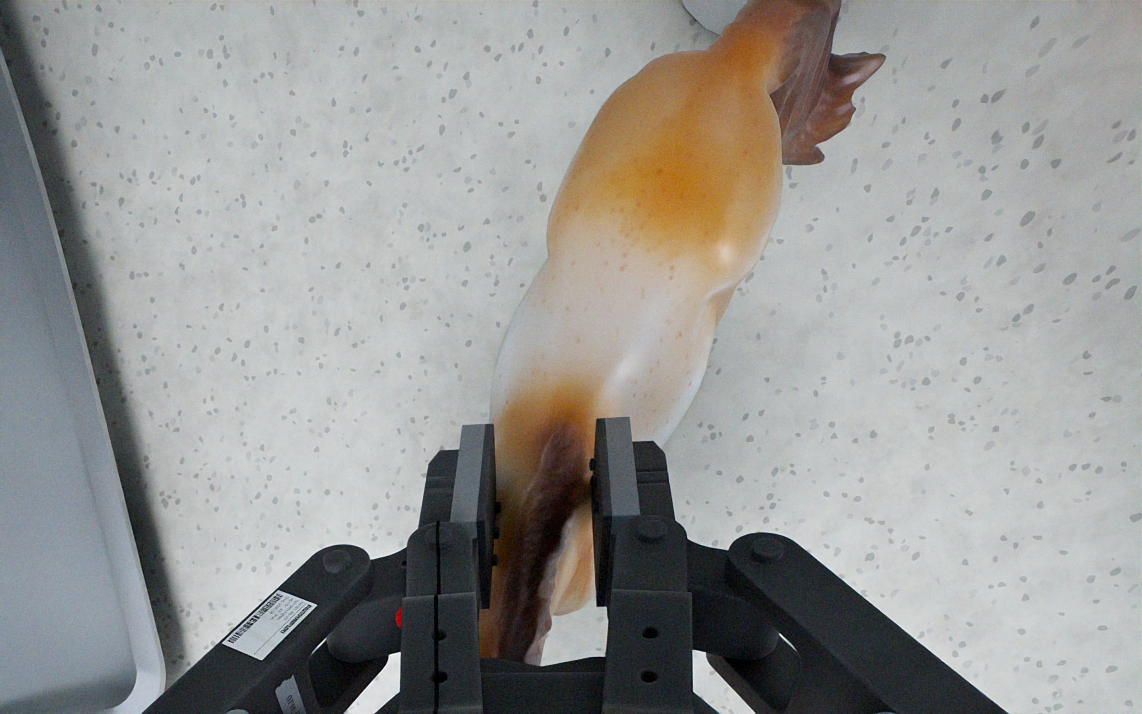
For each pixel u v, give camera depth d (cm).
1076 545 28.9
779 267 29.7
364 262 31.9
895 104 28.9
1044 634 29.2
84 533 34.4
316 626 14.1
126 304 33.6
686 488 30.7
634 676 11.8
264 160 32.2
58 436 34.2
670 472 30.7
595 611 31.5
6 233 33.9
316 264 32.2
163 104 32.7
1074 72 28.2
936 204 28.8
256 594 33.6
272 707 13.8
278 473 33.1
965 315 28.9
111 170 33.2
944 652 29.7
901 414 29.4
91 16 32.9
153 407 33.7
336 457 32.7
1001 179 28.6
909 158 28.9
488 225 31.1
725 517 30.5
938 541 29.5
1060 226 28.4
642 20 29.8
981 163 28.6
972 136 28.6
